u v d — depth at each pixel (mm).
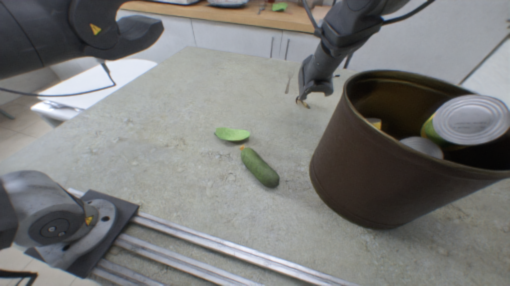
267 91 726
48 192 240
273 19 930
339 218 382
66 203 237
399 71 362
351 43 291
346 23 272
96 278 298
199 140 524
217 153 493
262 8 1095
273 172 402
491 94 761
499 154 272
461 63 848
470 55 818
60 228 233
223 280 286
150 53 1335
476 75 848
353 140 279
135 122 568
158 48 1283
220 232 354
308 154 502
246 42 1071
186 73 807
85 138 513
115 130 540
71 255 284
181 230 338
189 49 1004
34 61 179
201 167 459
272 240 348
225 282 285
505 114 234
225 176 443
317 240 351
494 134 238
